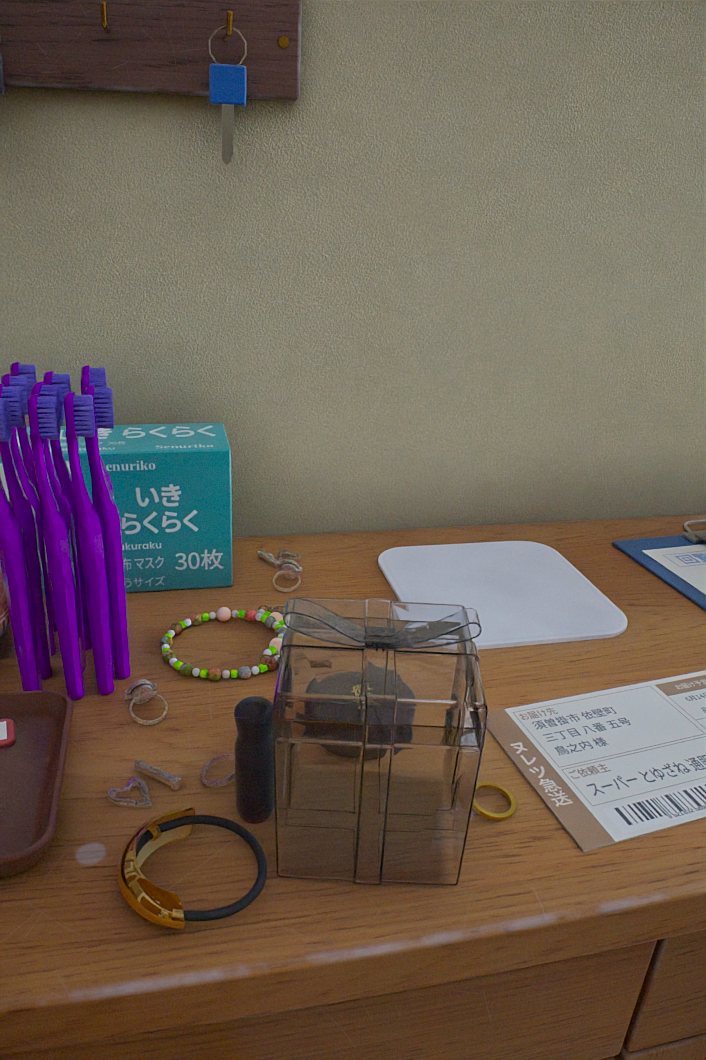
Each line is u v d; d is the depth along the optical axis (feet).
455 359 2.074
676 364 2.228
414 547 2.085
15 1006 0.877
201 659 1.563
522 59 1.811
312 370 2.000
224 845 1.118
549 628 1.719
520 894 1.059
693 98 1.935
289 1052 1.066
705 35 1.878
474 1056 1.170
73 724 1.353
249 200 1.806
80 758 1.273
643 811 1.212
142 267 1.812
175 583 1.816
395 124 1.809
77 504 1.286
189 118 1.709
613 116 1.910
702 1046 1.322
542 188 1.944
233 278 1.868
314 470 2.110
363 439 2.106
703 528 2.333
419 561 2.007
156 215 1.774
